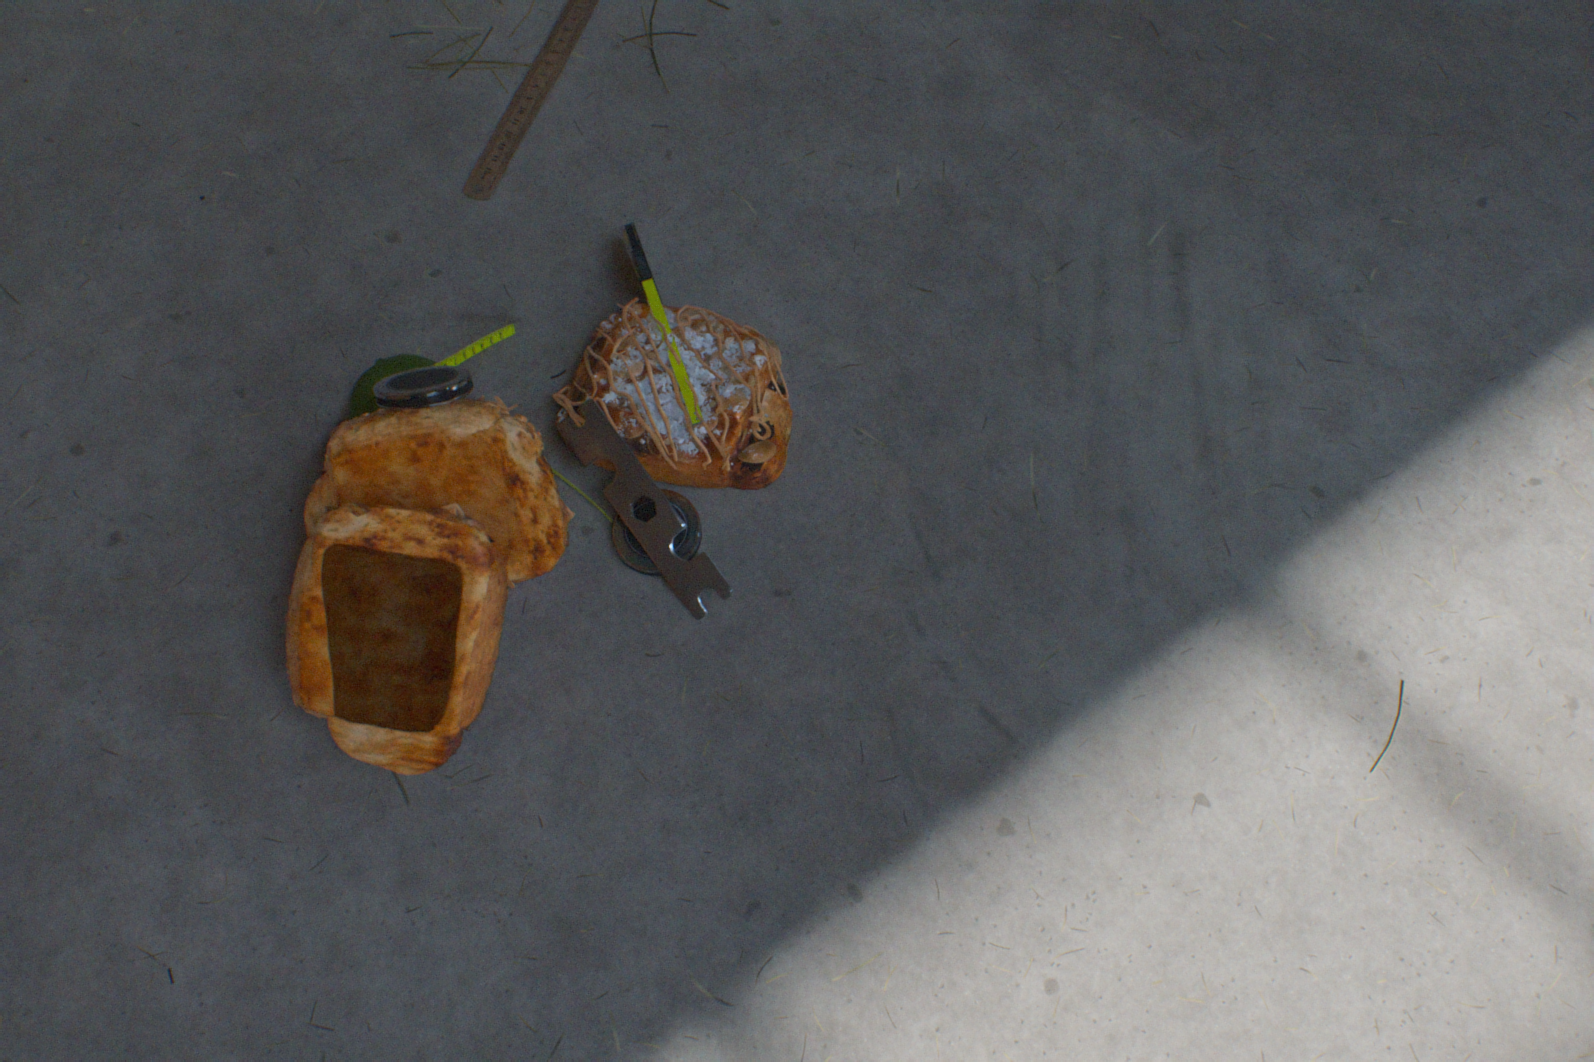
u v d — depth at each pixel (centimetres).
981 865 66.1
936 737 68.6
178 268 79.6
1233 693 69.6
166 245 80.2
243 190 81.8
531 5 87.7
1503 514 73.7
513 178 82.3
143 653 70.2
